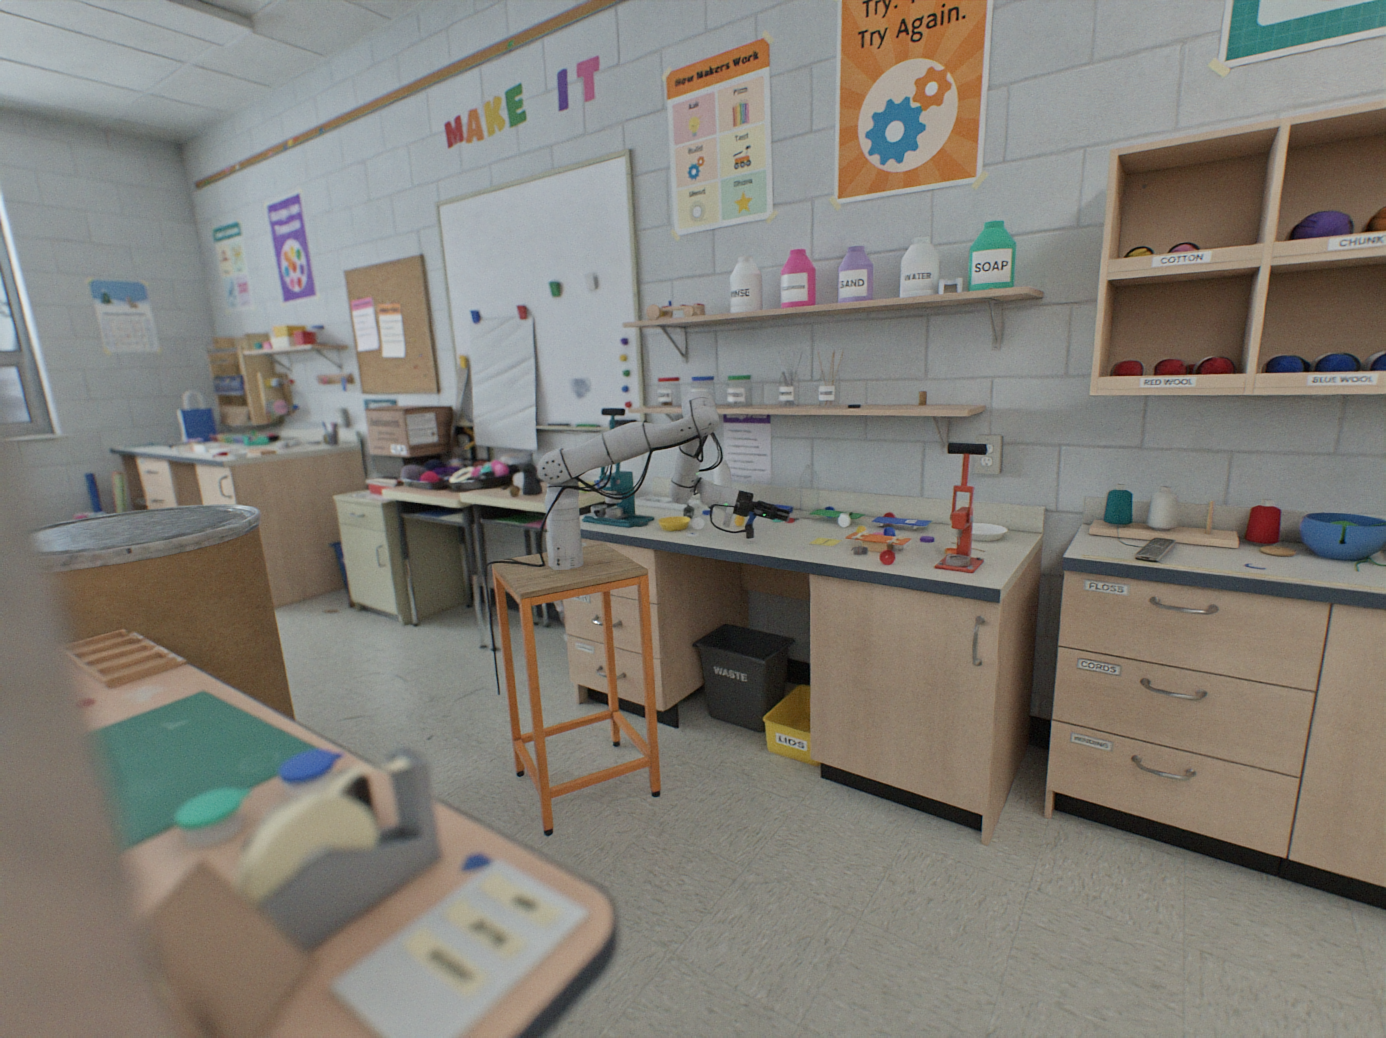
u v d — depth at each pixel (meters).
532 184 2.940
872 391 2.283
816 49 2.160
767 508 2.004
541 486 2.985
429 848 0.751
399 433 3.387
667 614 2.286
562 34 2.707
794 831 1.856
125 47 3.366
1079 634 1.704
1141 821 1.776
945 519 2.193
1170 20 1.666
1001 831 1.823
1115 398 1.892
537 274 3.033
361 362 3.979
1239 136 1.473
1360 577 1.439
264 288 4.484
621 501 2.392
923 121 2.023
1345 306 1.588
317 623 3.582
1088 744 1.743
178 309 4.836
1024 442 2.049
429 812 0.746
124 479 4.675
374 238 3.688
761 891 1.650
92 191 4.399
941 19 1.943
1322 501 1.688
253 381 4.523
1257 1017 1.294
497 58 2.930
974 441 2.131
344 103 3.596
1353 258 1.402
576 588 1.788
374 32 3.316
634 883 1.692
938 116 1.998
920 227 2.091
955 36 1.932
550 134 2.845
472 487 3.060
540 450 3.278
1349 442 1.638
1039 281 1.939
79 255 4.377
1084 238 1.857
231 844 0.809
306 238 4.067
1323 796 1.488
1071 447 1.981
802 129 2.237
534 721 1.795
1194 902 1.566
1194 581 1.522
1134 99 1.736
